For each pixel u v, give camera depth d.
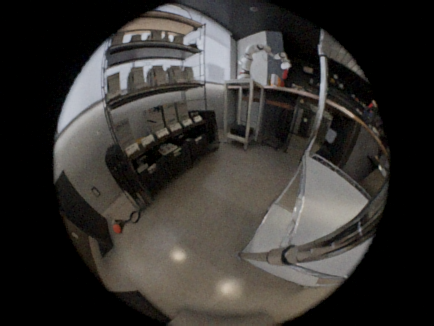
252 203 0.707
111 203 0.547
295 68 1.227
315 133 0.220
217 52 0.892
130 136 0.440
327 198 0.139
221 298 0.170
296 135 2.013
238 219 0.611
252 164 1.087
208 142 1.147
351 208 0.079
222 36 0.681
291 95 1.027
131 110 0.560
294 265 0.052
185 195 0.767
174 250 0.412
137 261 0.255
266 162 1.116
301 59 0.885
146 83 0.349
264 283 0.228
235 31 0.608
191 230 0.541
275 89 0.951
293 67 1.242
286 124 1.428
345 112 0.285
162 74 0.412
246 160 1.146
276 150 1.322
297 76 1.364
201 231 0.541
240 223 0.586
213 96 1.465
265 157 1.199
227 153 1.266
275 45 0.607
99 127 0.317
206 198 0.752
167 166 0.780
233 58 1.317
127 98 0.304
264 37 0.560
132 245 0.338
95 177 0.361
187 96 1.058
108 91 0.163
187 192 0.792
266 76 1.171
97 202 0.365
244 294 0.185
